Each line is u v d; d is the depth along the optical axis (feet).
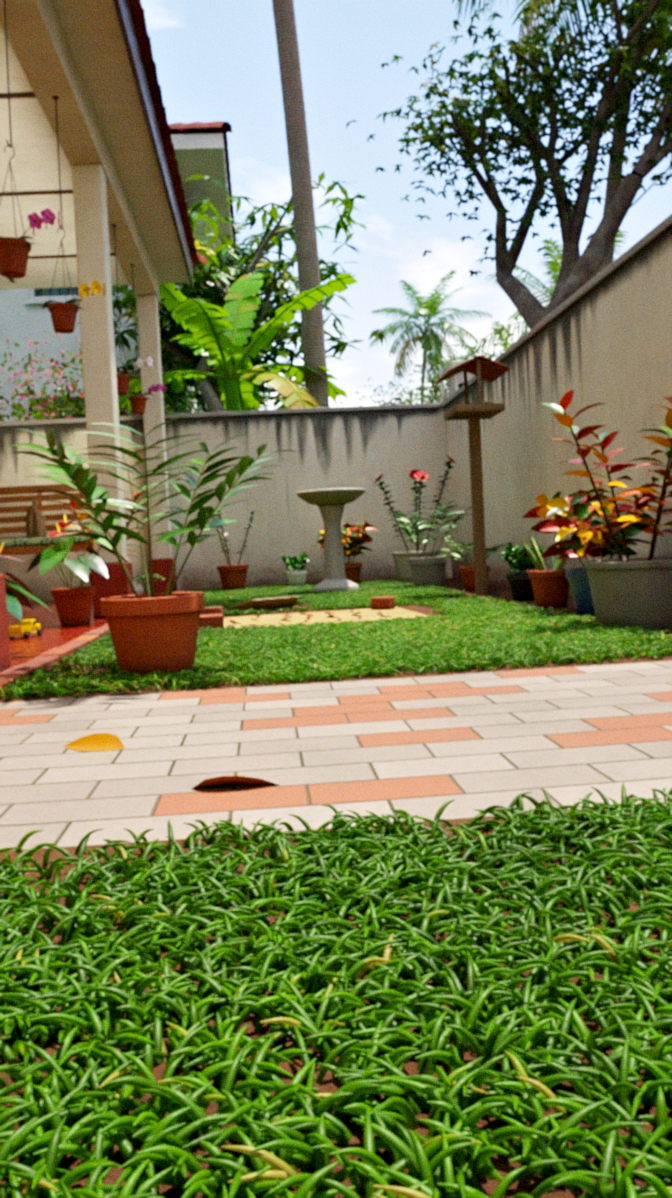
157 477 24.005
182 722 5.612
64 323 13.160
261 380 28.431
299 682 7.040
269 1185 1.380
